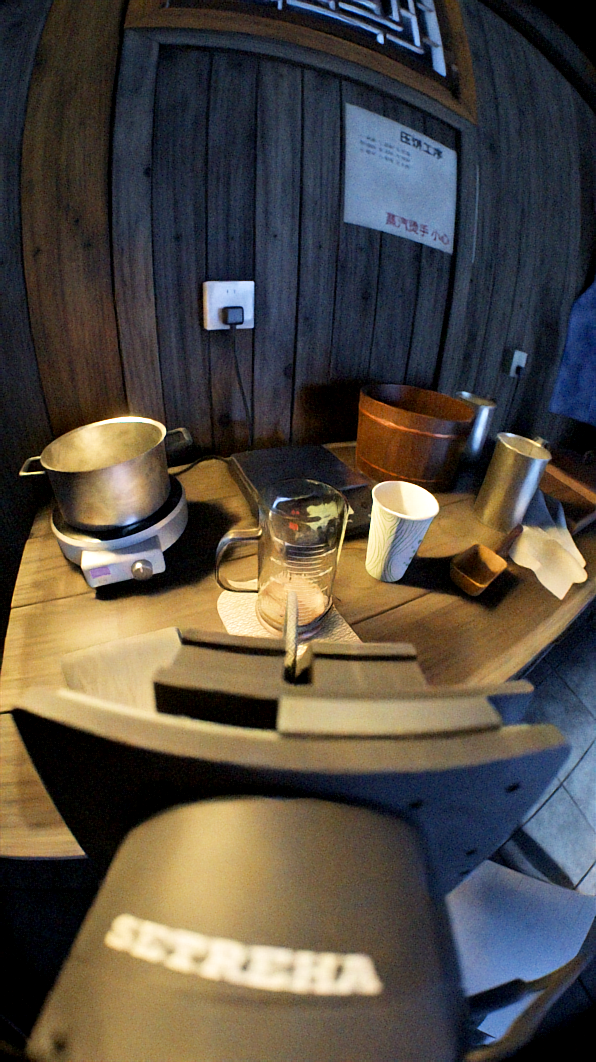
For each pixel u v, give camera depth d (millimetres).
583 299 779
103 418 582
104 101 224
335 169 422
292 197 445
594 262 710
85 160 294
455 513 542
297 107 317
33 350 459
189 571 424
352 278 579
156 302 497
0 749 216
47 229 347
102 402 564
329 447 740
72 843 166
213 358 594
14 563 666
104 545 378
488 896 138
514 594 386
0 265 347
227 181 397
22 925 303
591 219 576
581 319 831
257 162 385
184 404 627
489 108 309
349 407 765
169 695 58
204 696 57
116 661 297
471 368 824
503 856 491
